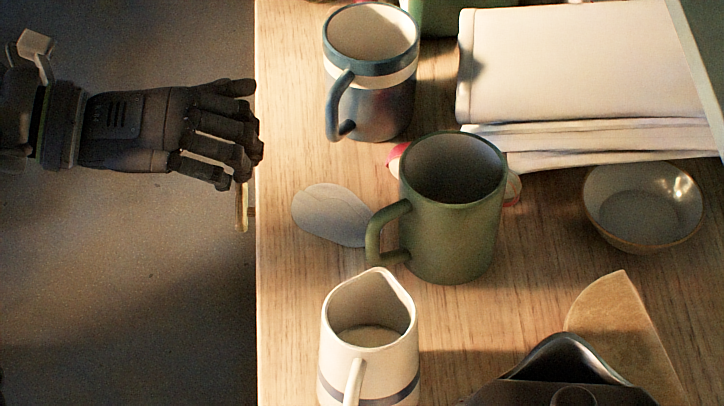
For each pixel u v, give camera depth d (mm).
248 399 1998
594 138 1032
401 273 1007
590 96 1019
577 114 1025
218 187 914
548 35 1042
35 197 2282
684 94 996
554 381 713
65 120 875
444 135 979
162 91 898
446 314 980
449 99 1142
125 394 1999
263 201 1056
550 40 1042
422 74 1164
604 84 1018
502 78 1051
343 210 1048
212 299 2132
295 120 1121
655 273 1009
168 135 881
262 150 932
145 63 2530
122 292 2138
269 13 1221
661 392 896
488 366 948
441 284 994
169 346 2065
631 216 1043
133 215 2256
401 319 904
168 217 2254
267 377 939
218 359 2049
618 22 1023
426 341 963
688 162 1094
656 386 900
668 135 1007
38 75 889
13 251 2195
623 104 1009
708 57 668
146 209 2266
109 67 2522
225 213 2262
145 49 2559
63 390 2001
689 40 683
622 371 909
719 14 693
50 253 2194
